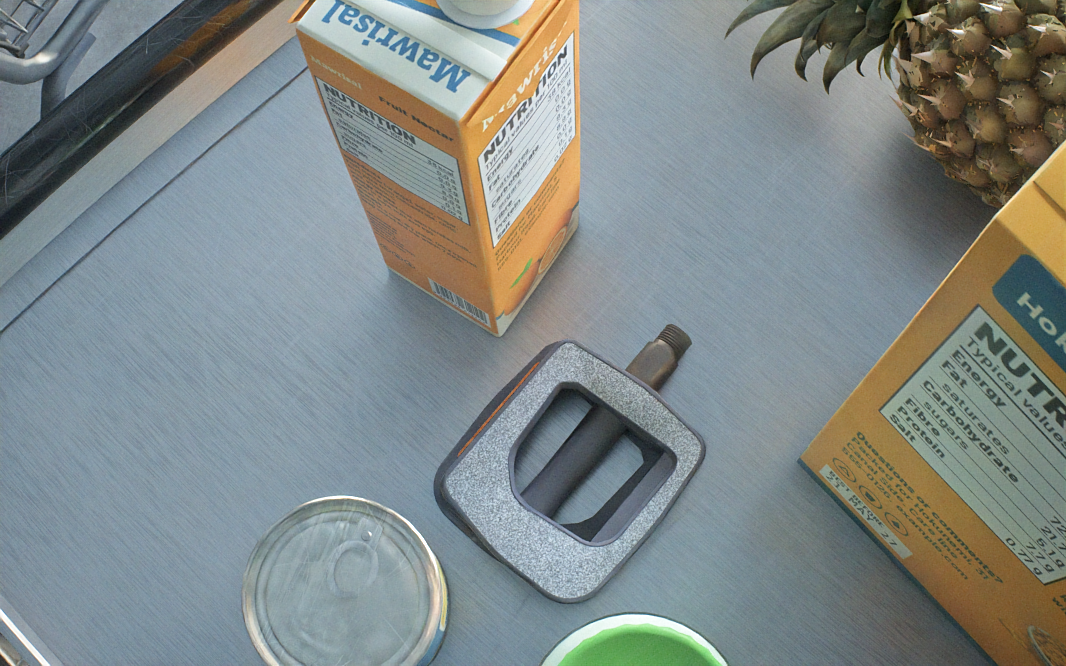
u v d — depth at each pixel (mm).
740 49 628
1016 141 514
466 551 559
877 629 541
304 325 593
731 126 615
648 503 538
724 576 551
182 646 551
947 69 524
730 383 577
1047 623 438
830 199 602
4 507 572
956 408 380
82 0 1149
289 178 616
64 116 594
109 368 591
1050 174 292
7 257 605
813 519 557
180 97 624
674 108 619
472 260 495
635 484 560
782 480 563
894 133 611
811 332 583
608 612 549
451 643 547
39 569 563
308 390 584
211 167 620
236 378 587
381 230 541
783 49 627
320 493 569
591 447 551
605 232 601
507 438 549
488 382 582
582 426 555
